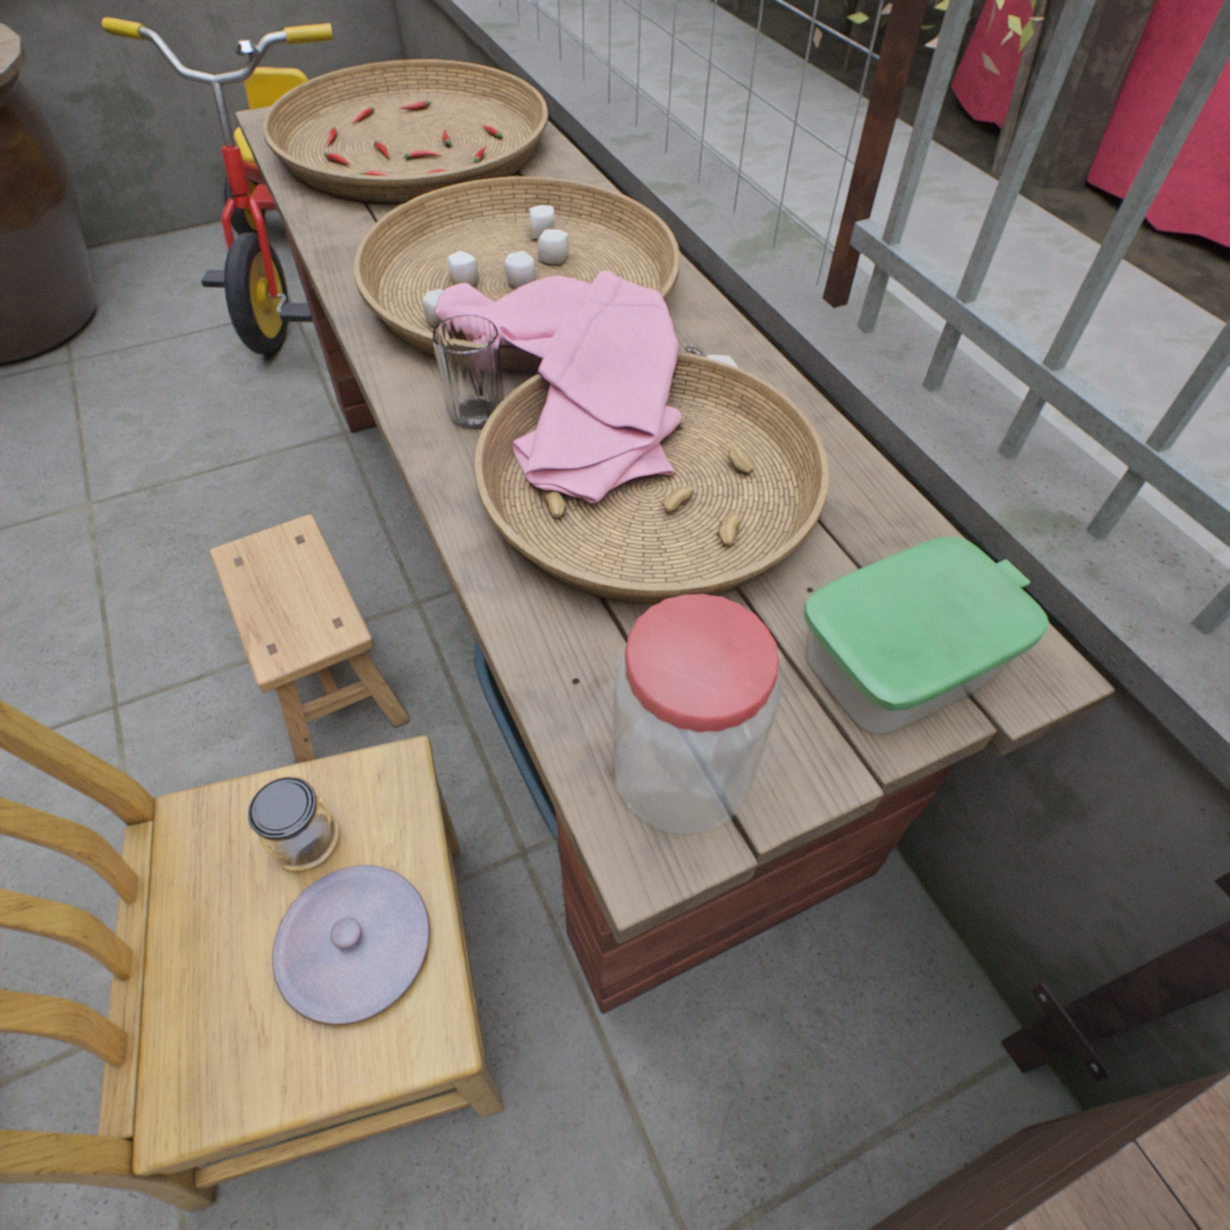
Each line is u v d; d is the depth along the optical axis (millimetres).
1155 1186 515
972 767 963
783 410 856
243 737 1288
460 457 861
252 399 1793
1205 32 2019
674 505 801
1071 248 2216
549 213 1104
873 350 940
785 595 752
